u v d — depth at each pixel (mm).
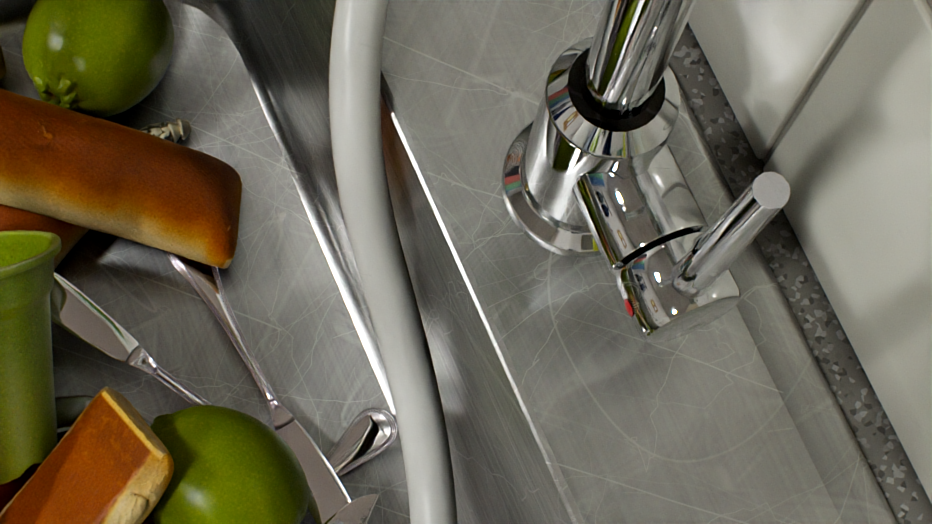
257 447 691
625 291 546
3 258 727
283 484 692
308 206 784
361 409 758
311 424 754
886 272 554
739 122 624
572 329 596
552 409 587
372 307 644
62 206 727
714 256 493
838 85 538
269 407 745
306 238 780
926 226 516
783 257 614
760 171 624
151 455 661
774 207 449
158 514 687
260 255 776
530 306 598
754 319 602
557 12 634
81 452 676
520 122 619
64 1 743
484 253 602
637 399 590
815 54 545
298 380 759
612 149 534
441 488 662
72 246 759
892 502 589
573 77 577
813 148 572
